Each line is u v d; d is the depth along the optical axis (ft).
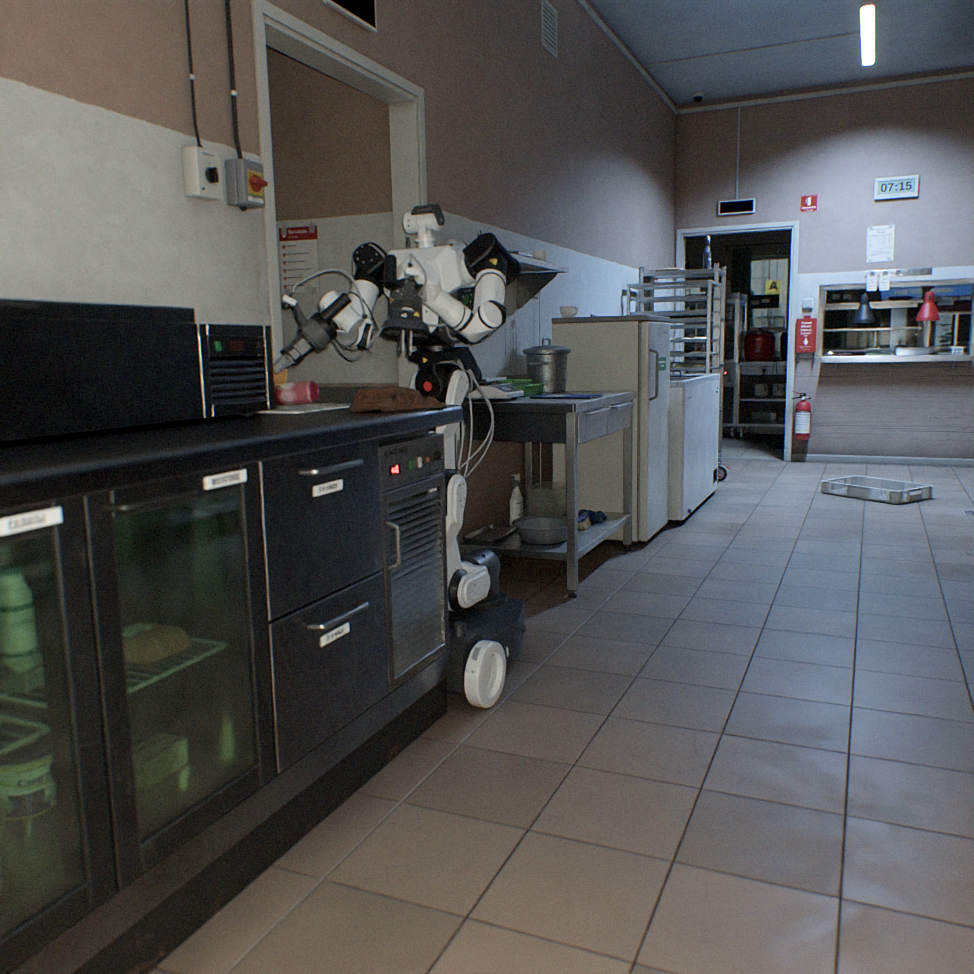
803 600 12.122
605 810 6.748
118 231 7.178
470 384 9.609
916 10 19.118
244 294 8.636
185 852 5.262
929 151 23.674
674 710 8.562
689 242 46.936
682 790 7.029
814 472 23.930
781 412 33.835
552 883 5.847
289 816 6.259
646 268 23.610
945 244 23.844
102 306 5.625
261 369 7.096
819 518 17.708
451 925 5.443
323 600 6.464
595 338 15.187
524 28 14.966
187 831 5.250
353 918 5.529
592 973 5.008
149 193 7.464
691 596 12.409
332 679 6.620
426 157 11.955
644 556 14.802
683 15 19.089
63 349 5.355
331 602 6.561
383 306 12.681
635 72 21.680
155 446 4.952
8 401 5.031
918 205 23.963
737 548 15.255
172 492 5.011
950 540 15.569
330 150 12.648
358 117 12.392
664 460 16.398
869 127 24.156
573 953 5.174
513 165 14.785
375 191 12.458
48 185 6.561
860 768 7.343
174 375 6.210
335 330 7.987
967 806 6.724
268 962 5.150
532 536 12.885
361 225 12.628
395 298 7.565
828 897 5.654
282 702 6.057
